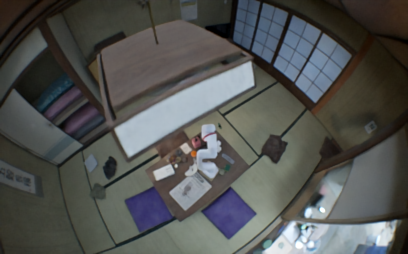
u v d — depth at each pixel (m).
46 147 1.328
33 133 1.011
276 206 1.579
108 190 1.668
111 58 0.358
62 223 1.071
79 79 1.209
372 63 0.775
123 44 0.404
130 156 0.337
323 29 1.259
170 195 1.409
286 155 1.954
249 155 1.975
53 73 1.323
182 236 1.418
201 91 0.350
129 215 1.516
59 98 1.317
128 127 0.287
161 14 1.910
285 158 1.930
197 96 0.353
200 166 1.265
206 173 1.459
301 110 2.402
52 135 1.334
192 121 0.391
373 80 0.875
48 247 0.489
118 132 0.278
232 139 2.105
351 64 1.147
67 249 0.784
